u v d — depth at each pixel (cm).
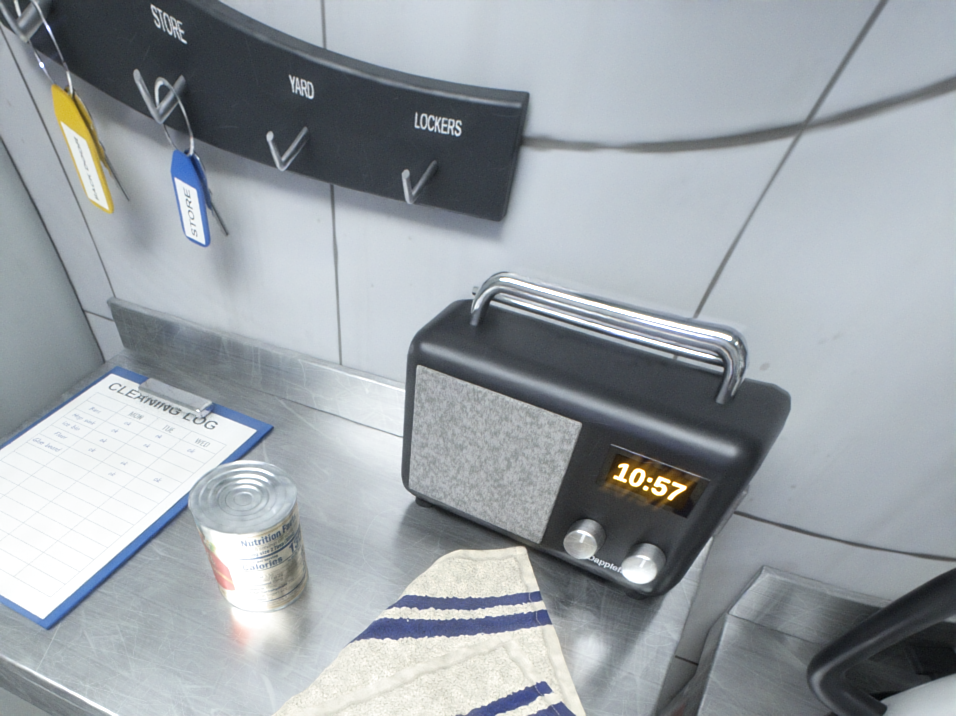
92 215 59.5
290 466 57.5
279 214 49.6
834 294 38.3
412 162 41.3
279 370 60.4
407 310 50.4
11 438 60.0
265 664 45.4
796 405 42.4
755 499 48.5
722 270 39.1
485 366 39.7
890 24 33.8
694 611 60.4
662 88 36.1
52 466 57.4
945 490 43.4
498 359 39.4
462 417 42.8
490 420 41.7
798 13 34.2
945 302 37.7
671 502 38.4
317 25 41.5
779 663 53.9
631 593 47.6
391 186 42.8
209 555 44.4
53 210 61.7
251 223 51.4
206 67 44.8
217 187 50.8
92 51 48.8
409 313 50.5
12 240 61.3
